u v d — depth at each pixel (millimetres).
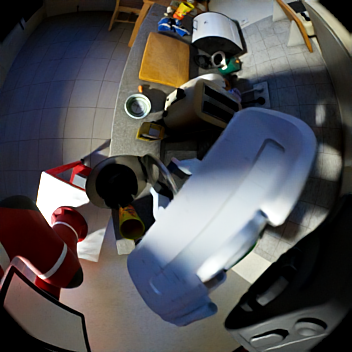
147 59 355
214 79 432
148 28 318
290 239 344
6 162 441
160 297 63
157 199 125
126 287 430
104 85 965
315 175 281
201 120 331
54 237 168
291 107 342
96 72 872
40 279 93
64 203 398
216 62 543
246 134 80
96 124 1026
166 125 453
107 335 130
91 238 476
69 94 789
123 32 823
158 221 100
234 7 333
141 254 94
